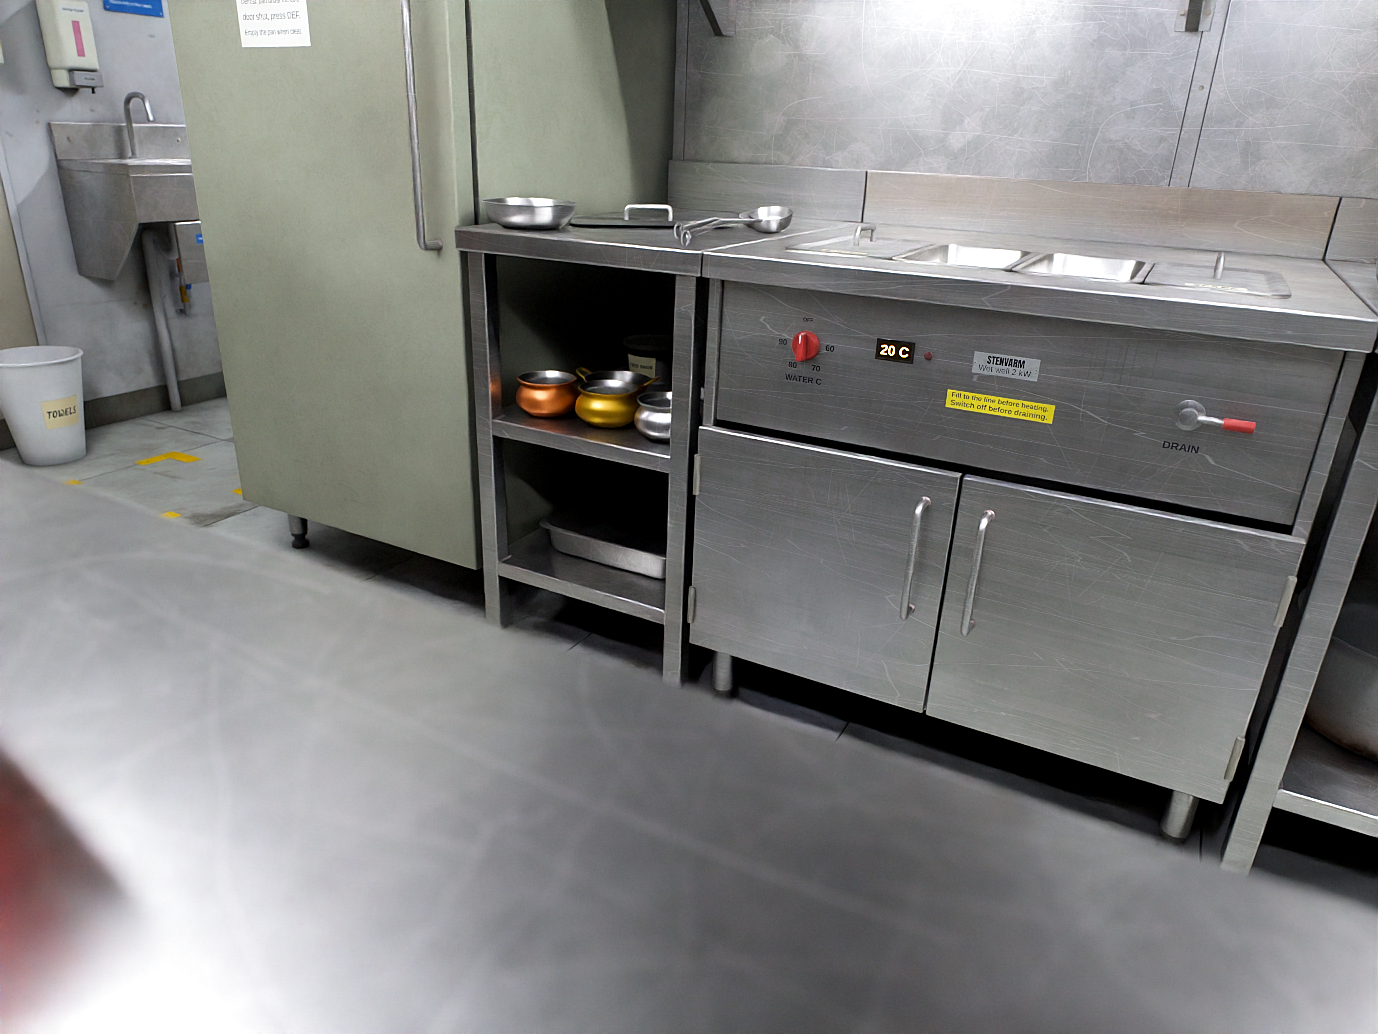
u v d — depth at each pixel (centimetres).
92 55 287.5
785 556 154.1
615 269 217.7
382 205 175.9
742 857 22.6
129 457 296.8
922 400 137.9
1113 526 127.4
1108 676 134.4
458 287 173.4
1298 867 143.4
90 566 35.8
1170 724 132.4
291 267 193.0
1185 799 140.0
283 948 19.6
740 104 213.5
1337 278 141.8
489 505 184.2
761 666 192.9
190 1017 18.0
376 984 18.9
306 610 33.2
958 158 195.1
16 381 272.8
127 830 22.7
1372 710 133.6
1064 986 19.4
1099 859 22.9
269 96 180.7
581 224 172.6
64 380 280.7
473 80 164.7
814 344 142.0
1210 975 19.8
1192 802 140.0
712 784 25.1
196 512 257.3
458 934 20.1
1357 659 134.2
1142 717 134.1
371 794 24.2
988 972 19.7
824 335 142.0
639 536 202.9
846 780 25.4
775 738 27.1
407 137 168.0
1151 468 125.8
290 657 30.3
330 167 179.1
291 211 187.8
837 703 181.2
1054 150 186.1
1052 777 162.1
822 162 208.9
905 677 150.5
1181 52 171.0
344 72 170.1
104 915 20.2
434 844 22.6
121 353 326.2
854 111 202.1
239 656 30.2
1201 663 127.6
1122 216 181.7
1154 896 21.8
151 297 329.1
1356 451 112.2
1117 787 160.2
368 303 185.7
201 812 23.4
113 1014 18.0
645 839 23.1
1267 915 21.4
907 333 135.8
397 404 190.9
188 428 326.7
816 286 136.1
